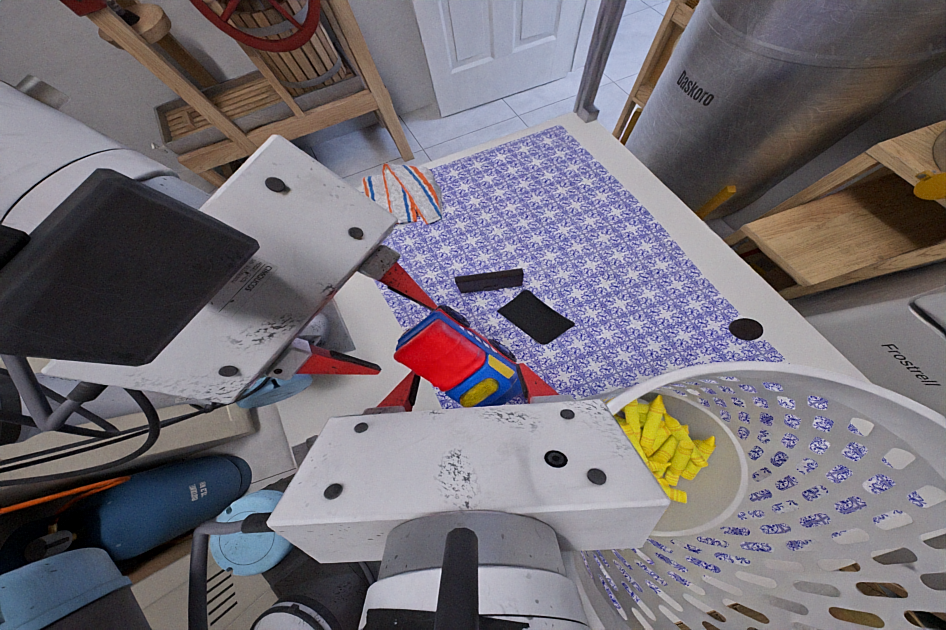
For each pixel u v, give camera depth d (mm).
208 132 1244
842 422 242
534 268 574
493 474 104
